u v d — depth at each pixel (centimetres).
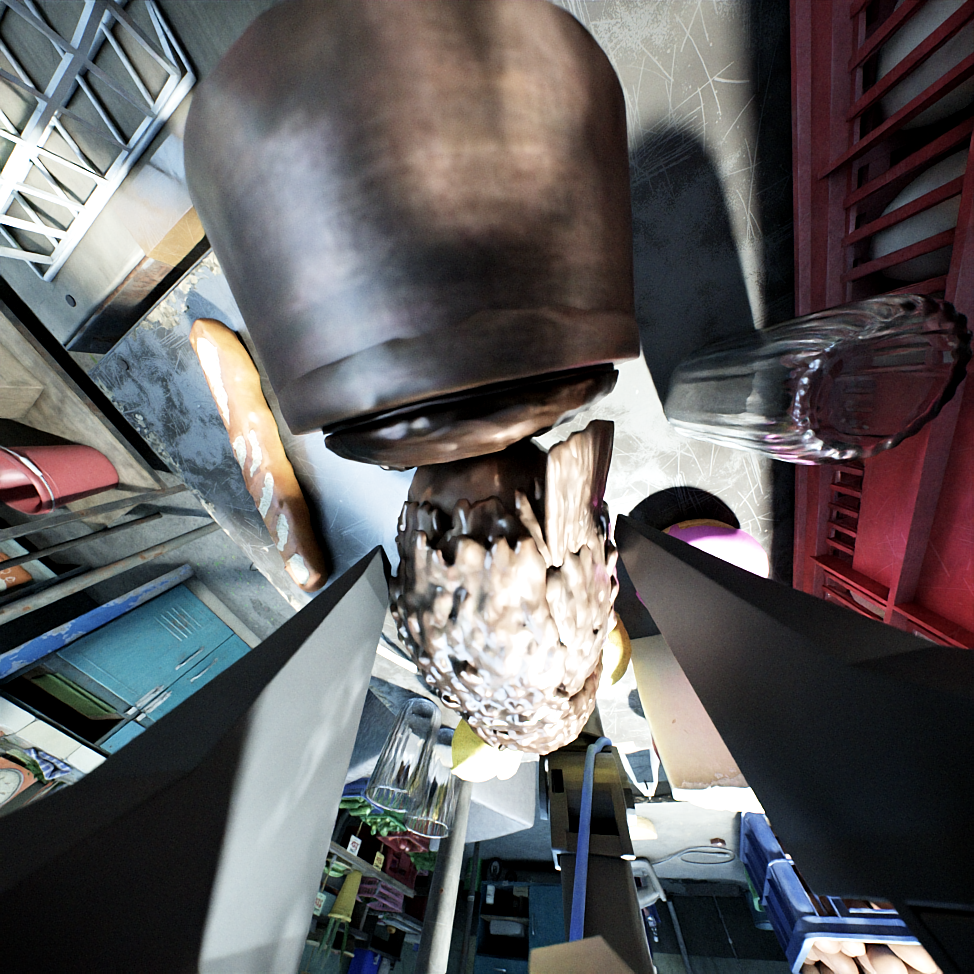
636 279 16.1
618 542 8.8
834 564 18.7
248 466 21.3
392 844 195.5
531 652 6.8
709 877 87.1
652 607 7.5
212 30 13.3
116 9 11.2
